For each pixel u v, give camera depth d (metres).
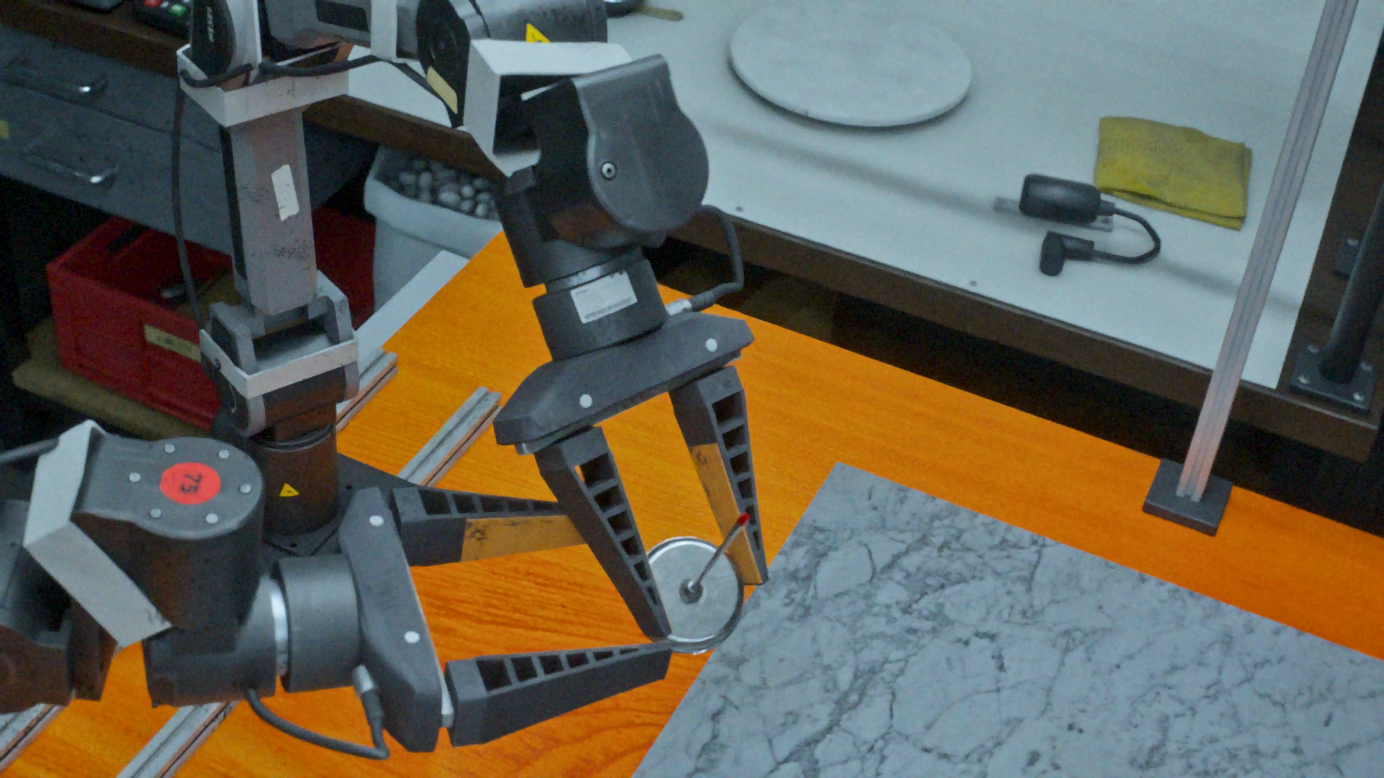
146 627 0.742
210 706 1.189
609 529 0.843
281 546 1.294
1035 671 1.299
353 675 0.782
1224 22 1.990
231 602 0.745
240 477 0.741
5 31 2.009
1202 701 1.287
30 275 2.470
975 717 1.261
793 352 1.567
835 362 1.561
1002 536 1.406
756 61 1.877
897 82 1.866
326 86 1.112
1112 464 1.484
